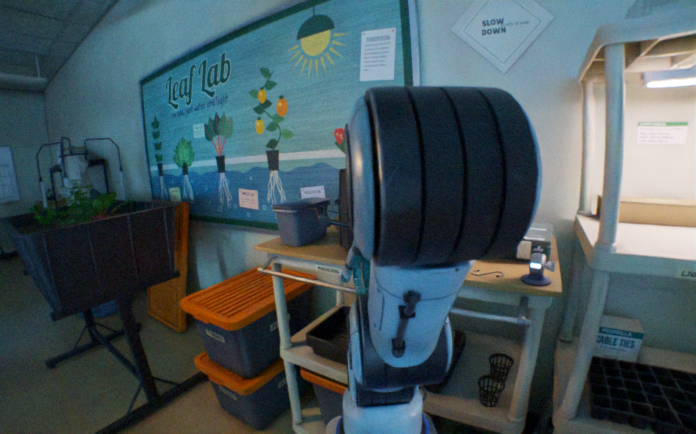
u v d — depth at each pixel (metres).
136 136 2.592
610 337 0.850
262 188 1.791
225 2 1.685
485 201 0.150
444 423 1.247
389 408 0.534
